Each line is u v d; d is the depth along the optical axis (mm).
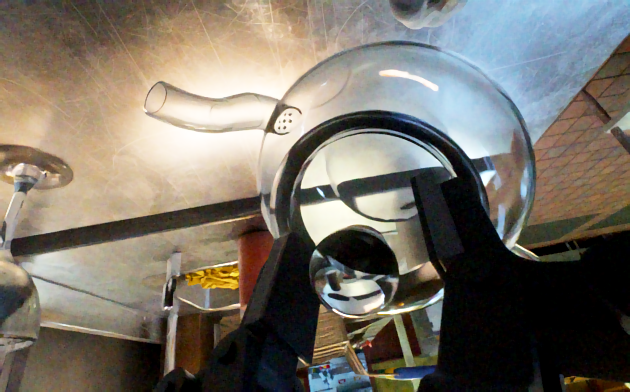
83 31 195
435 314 4344
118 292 588
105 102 241
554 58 281
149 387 923
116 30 198
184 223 417
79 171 302
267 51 227
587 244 5243
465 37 246
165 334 801
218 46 218
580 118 2003
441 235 66
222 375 70
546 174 2631
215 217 418
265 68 239
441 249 63
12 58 201
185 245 462
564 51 276
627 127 1645
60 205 344
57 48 201
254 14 203
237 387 65
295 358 86
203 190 365
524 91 312
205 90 247
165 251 468
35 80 217
